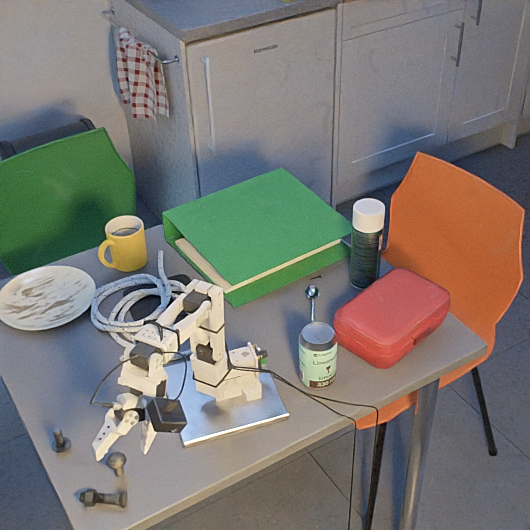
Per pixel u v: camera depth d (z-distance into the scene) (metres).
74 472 1.243
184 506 1.207
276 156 2.737
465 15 2.869
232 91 2.491
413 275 1.494
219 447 1.275
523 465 2.121
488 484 2.076
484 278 1.843
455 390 2.342
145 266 1.659
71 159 2.024
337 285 1.593
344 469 2.127
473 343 1.450
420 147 3.131
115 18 2.714
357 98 2.818
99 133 2.026
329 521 2.001
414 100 2.979
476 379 1.930
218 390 1.284
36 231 2.037
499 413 2.267
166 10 2.385
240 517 2.017
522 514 2.002
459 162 3.379
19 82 2.717
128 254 1.613
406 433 2.219
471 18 2.884
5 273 2.849
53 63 2.745
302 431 1.296
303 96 2.656
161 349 1.082
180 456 1.263
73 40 2.739
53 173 2.010
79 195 2.077
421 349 1.441
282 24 2.457
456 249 1.903
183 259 1.675
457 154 3.382
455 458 2.146
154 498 1.201
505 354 2.456
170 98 2.528
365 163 3.011
